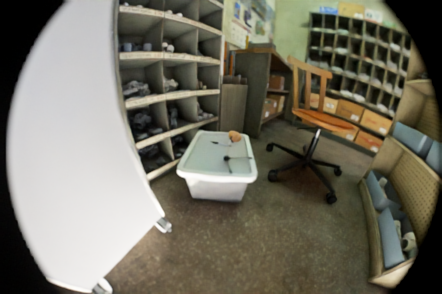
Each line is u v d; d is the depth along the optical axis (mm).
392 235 197
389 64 590
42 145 83
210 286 292
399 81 619
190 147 656
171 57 481
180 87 777
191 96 678
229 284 302
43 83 61
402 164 366
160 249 388
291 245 422
